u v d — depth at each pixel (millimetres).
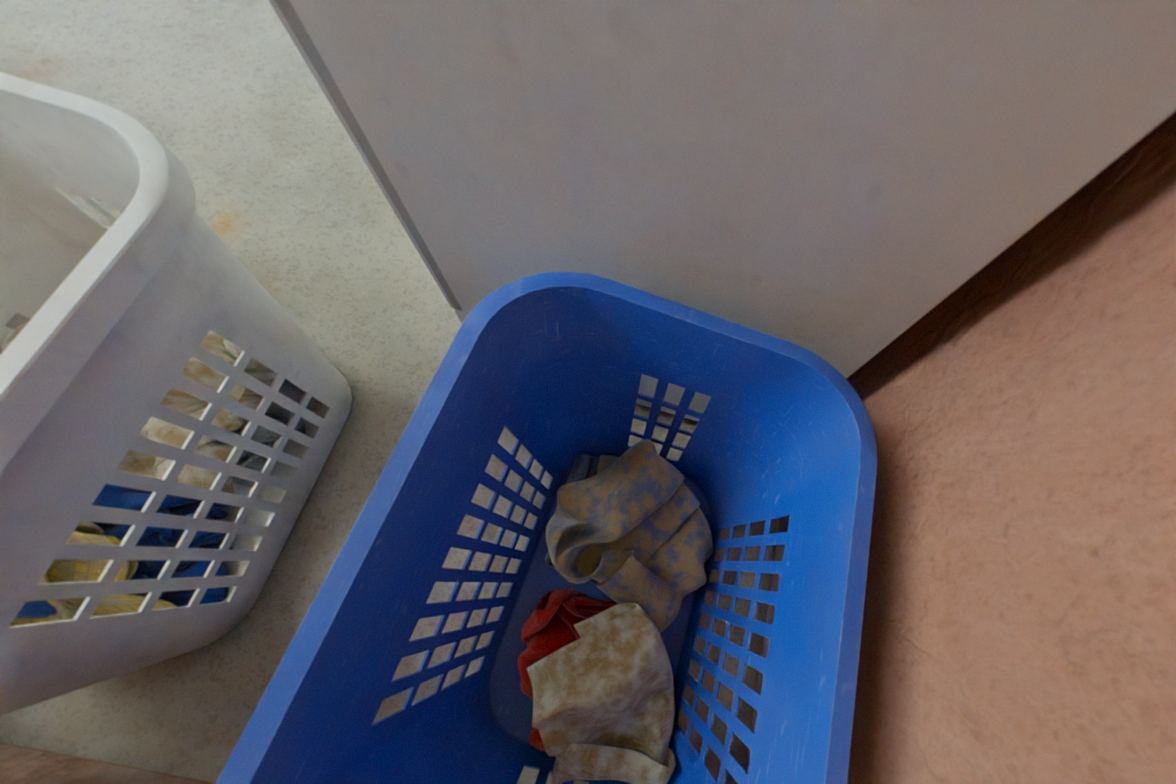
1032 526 204
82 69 557
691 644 441
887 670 275
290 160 570
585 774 348
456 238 315
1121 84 150
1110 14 136
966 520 244
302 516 442
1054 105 160
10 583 223
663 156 216
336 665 199
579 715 348
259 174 555
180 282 266
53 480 229
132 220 229
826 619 243
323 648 187
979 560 229
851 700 218
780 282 279
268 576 420
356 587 198
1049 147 173
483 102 212
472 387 251
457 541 284
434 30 187
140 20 596
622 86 190
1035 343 230
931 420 298
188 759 369
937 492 274
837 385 278
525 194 260
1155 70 145
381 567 212
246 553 381
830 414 290
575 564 389
